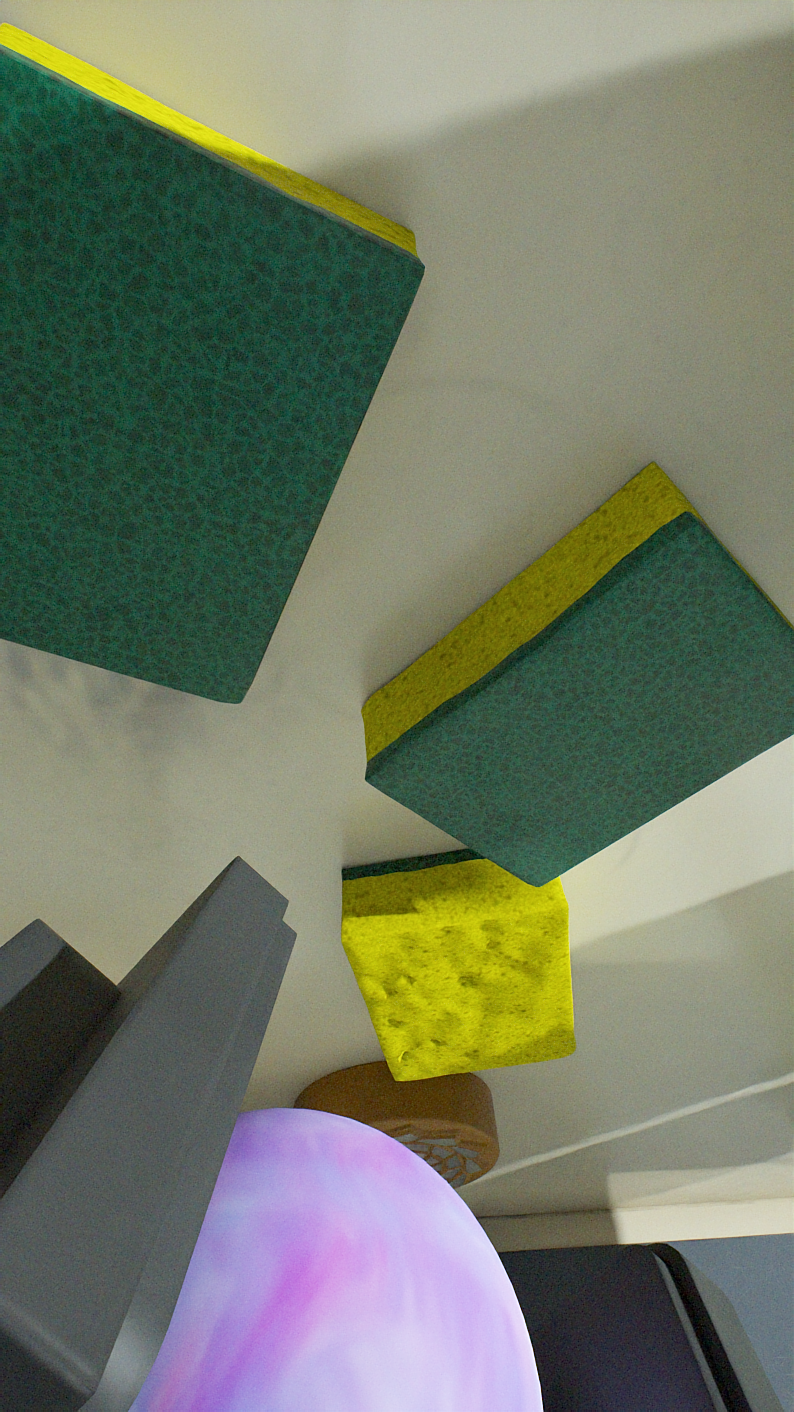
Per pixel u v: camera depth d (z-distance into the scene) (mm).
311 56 104
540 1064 298
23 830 197
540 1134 342
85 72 97
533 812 168
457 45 104
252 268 98
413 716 157
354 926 199
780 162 114
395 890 205
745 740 158
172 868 210
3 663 164
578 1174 376
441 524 149
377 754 160
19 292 98
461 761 157
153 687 170
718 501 149
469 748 154
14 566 122
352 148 110
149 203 93
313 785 193
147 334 102
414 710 158
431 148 111
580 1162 366
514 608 153
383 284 100
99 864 208
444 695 153
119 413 108
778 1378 357
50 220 93
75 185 91
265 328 102
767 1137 359
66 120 87
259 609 130
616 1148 357
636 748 157
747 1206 411
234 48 103
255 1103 306
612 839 176
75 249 95
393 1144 56
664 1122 341
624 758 159
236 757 185
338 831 204
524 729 152
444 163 112
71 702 172
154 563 124
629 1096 321
